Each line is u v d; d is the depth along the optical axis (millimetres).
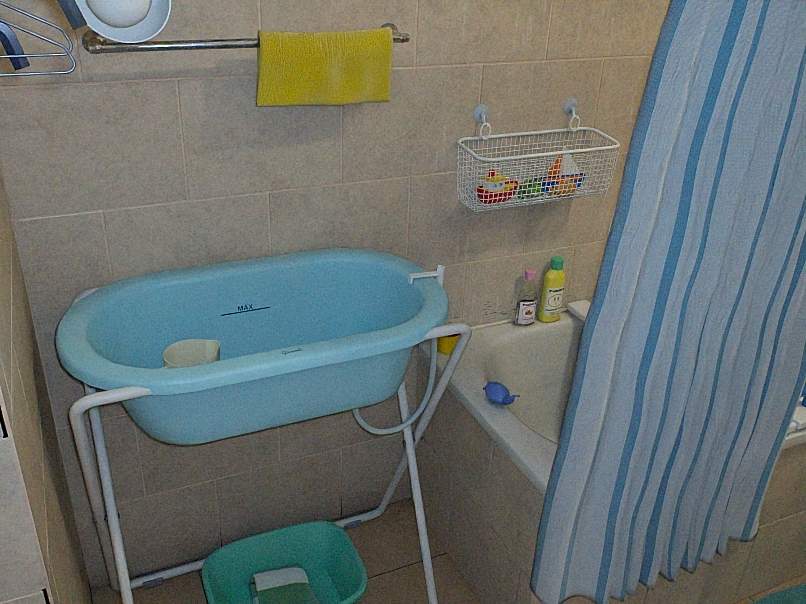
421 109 1760
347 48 1527
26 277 1558
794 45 1130
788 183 1247
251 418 1456
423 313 1508
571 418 1401
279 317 1731
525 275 2075
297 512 2148
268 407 1456
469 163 1878
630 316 1309
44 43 1389
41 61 1400
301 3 1546
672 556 1644
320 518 2195
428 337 1465
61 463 1710
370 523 2210
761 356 1444
